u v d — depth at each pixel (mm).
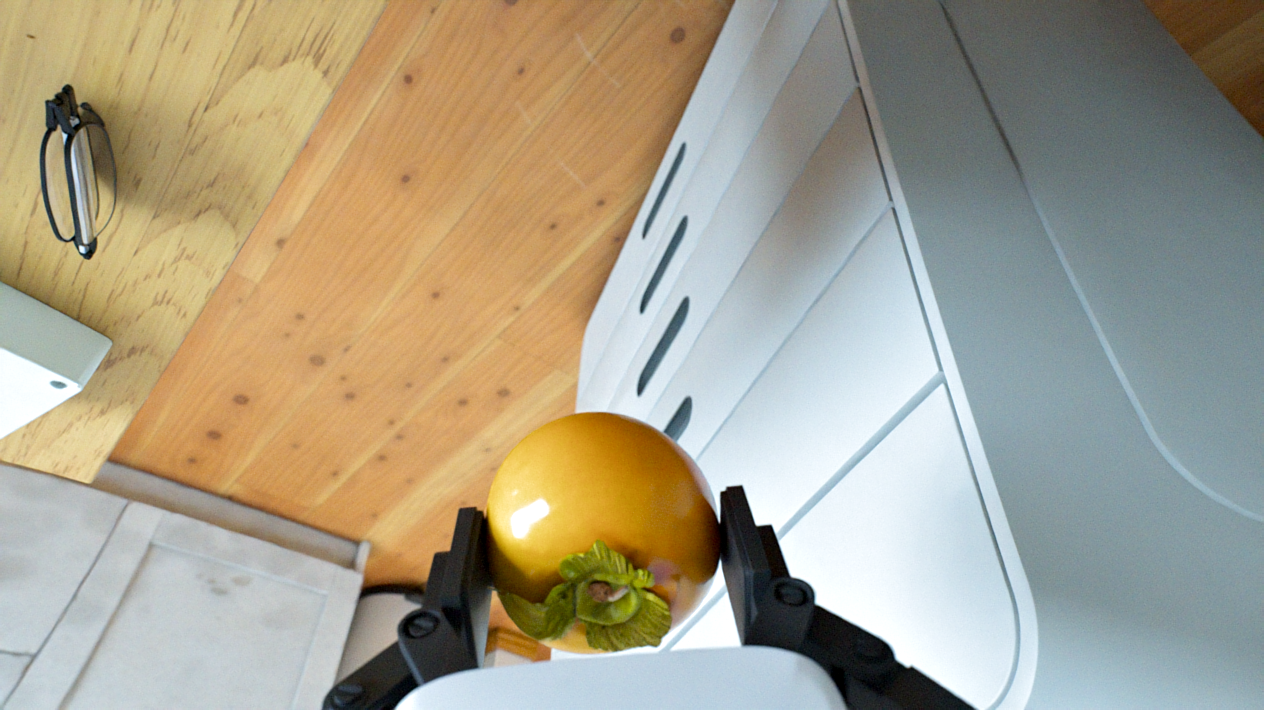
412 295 1424
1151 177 611
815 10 720
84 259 351
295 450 1800
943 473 392
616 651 246
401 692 200
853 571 445
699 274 855
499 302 1427
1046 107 638
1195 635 340
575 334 1481
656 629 240
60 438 450
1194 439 419
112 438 449
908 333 449
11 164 317
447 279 1391
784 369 591
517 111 1142
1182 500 392
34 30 277
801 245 618
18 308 363
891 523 422
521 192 1246
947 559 375
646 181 1220
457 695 179
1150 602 344
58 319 373
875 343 479
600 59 1079
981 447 372
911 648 385
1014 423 389
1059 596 330
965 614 356
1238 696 334
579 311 1435
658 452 239
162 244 342
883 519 429
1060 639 321
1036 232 516
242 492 1938
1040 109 632
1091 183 576
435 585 228
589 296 1406
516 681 181
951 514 380
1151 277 515
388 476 1865
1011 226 511
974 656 346
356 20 266
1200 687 331
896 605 402
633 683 177
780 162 707
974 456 375
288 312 1471
